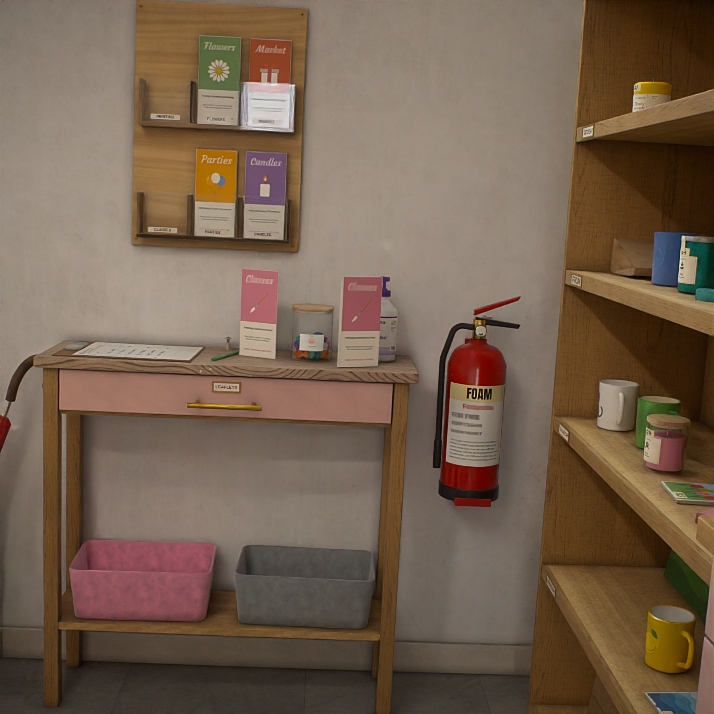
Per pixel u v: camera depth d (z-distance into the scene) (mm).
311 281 2562
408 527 2669
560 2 2477
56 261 2534
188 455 2620
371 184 2530
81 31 2452
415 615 2707
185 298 2559
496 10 2475
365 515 2660
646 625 1955
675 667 1745
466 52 2488
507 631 2722
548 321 2597
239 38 2433
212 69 2442
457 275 2572
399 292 2574
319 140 2510
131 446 2612
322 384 2331
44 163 2497
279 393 2331
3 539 2639
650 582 2188
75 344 2425
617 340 2201
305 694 2568
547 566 2258
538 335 2602
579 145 2135
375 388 2337
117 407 2324
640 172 2147
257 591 2429
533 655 2309
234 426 2613
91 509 2634
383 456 2599
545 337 2603
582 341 2199
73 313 2555
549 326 2599
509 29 2483
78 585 2404
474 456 2470
